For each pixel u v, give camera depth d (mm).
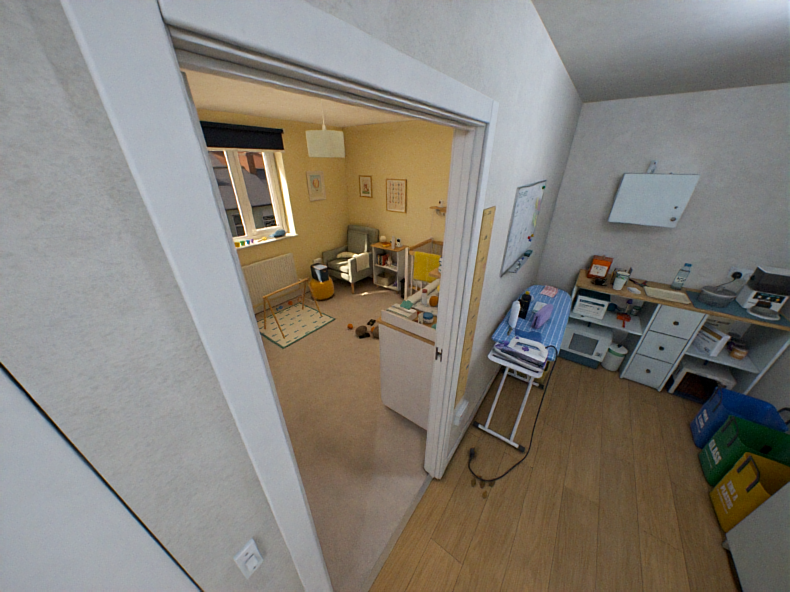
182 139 262
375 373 2657
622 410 2259
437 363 1369
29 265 217
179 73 257
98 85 214
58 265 229
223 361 356
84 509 293
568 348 2779
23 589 271
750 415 1915
